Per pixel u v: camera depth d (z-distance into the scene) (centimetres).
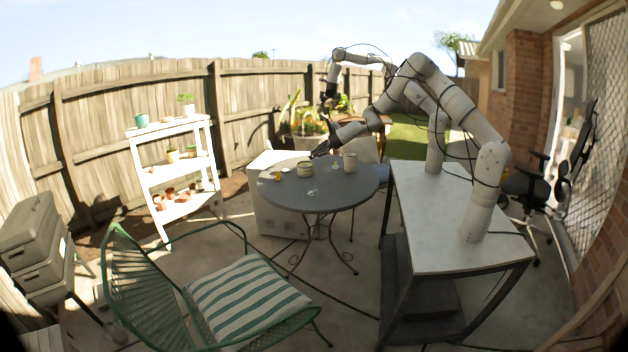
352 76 516.9
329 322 85.9
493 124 331.3
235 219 178.4
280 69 317.2
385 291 90.5
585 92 75.6
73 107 101.3
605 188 42.6
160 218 121.5
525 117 196.8
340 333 78.7
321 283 113.9
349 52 109.3
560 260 69.3
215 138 250.6
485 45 338.1
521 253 38.7
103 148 133.1
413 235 59.6
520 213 143.6
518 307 58.8
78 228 102.6
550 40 129.5
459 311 66.6
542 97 170.9
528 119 194.1
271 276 68.0
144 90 166.2
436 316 65.2
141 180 108.7
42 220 32.7
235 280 62.6
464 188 83.6
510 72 216.0
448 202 74.8
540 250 90.7
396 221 171.7
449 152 334.6
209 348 27.1
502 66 300.1
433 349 58.6
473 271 41.8
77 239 96.4
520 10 120.2
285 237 153.3
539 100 176.8
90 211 118.5
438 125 94.1
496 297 44.6
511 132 215.4
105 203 136.8
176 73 190.2
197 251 132.7
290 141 330.3
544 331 31.1
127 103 152.8
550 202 140.9
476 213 48.6
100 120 129.6
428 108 102.4
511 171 223.3
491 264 39.9
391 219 175.2
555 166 166.5
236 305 52.7
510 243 44.5
